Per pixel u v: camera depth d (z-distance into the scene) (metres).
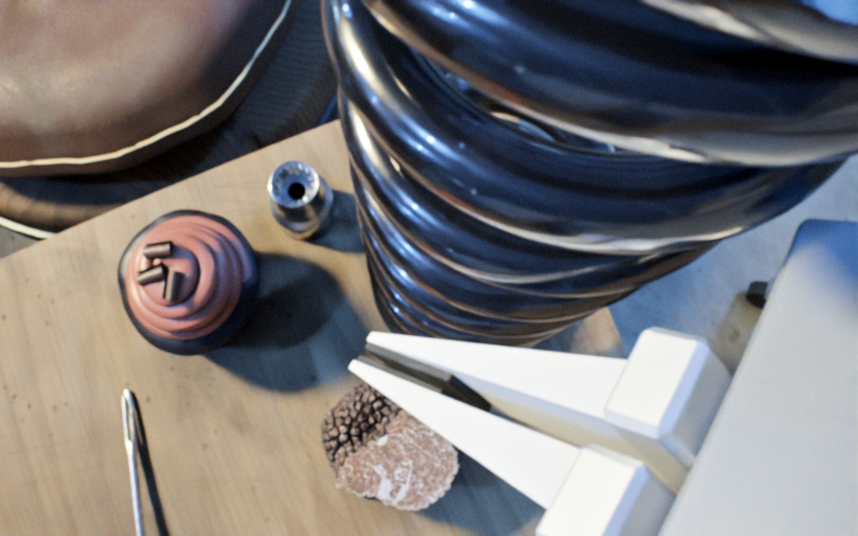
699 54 0.054
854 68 0.052
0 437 0.321
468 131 0.093
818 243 0.090
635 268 0.123
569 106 0.059
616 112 0.057
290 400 0.330
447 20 0.060
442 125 0.093
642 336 0.101
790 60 0.053
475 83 0.063
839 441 0.073
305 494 0.321
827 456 0.073
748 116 0.054
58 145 0.434
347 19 0.101
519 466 0.108
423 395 0.137
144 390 0.329
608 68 0.055
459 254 0.128
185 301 0.282
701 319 1.120
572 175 0.090
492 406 0.148
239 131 0.505
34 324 0.333
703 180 0.087
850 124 0.054
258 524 0.318
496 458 0.113
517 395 0.123
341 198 0.351
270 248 0.345
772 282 1.054
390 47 0.098
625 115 0.057
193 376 0.331
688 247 0.092
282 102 0.511
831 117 0.054
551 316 0.161
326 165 0.355
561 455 0.104
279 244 0.346
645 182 0.088
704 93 0.054
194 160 0.500
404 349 0.151
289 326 0.337
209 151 0.501
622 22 0.055
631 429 0.095
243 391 0.330
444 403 0.131
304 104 0.519
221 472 0.322
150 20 0.428
